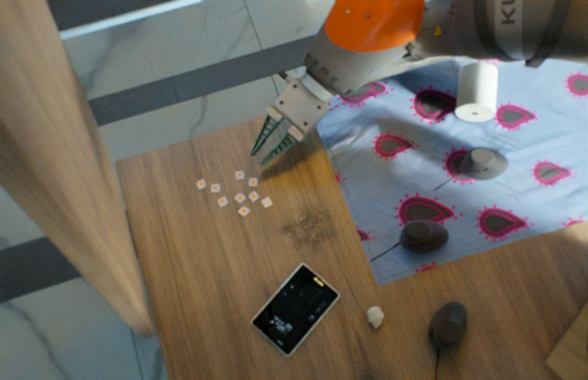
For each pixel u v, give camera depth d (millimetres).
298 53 1913
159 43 1926
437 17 918
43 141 367
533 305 916
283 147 1003
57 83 522
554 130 1011
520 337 901
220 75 1888
